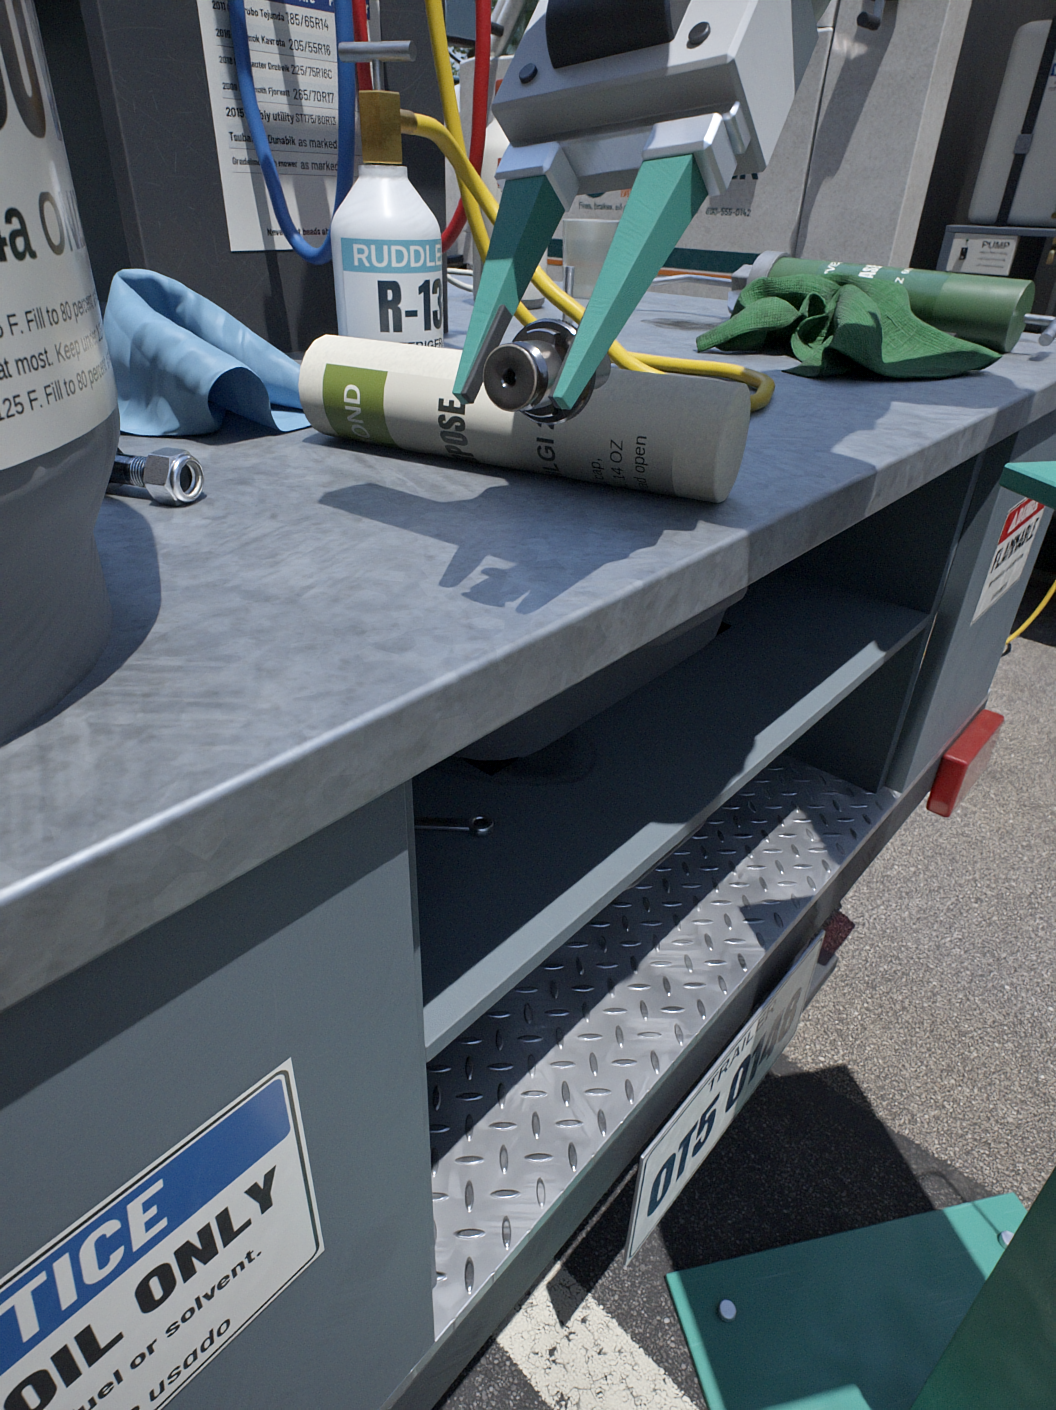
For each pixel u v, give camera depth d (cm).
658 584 32.8
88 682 24.6
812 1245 97.8
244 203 65.0
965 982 132.7
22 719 22.4
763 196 229.4
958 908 146.5
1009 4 230.5
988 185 214.2
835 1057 120.5
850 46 203.8
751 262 237.9
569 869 48.6
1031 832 164.6
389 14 68.2
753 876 79.3
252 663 25.8
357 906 27.7
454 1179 54.5
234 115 62.2
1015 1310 66.2
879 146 207.0
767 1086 116.3
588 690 59.2
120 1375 27.2
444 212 78.9
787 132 219.8
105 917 19.3
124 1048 22.5
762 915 75.1
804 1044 122.2
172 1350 28.8
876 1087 116.7
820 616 78.8
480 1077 60.7
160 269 62.2
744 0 22.9
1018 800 173.3
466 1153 56.0
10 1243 22.0
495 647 27.1
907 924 142.9
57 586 23.2
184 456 37.2
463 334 83.7
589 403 39.0
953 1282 94.9
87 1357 25.7
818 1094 115.5
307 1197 31.7
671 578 33.4
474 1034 63.8
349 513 37.7
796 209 225.1
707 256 245.6
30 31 19.4
